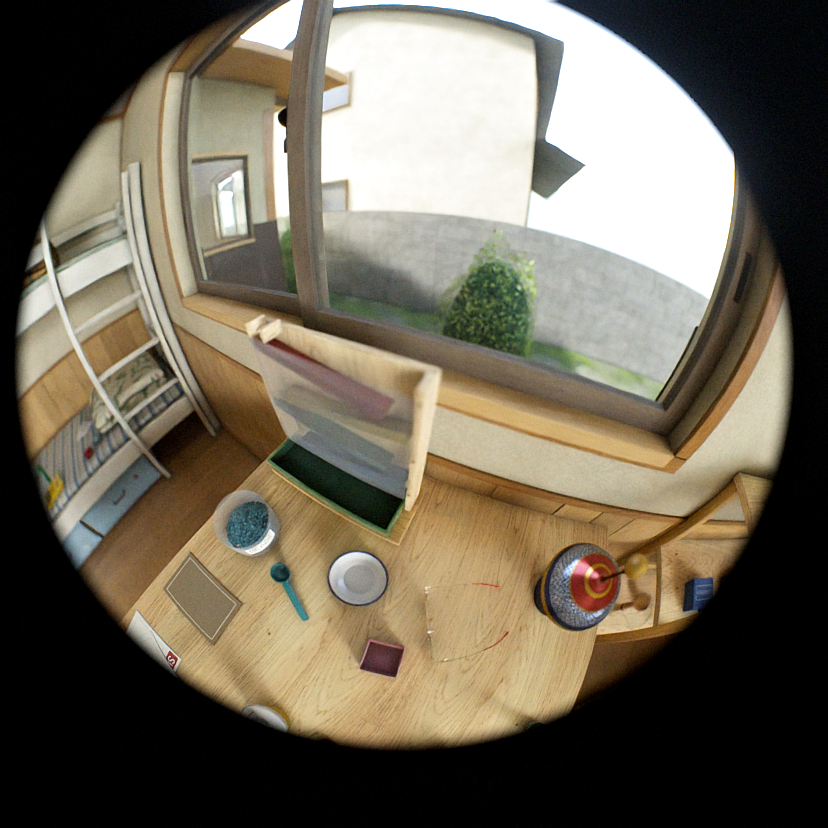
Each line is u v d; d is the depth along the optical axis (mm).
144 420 908
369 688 151
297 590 292
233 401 946
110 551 441
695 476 212
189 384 1149
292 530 391
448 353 379
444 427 419
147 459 895
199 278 718
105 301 936
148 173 464
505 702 107
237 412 1005
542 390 336
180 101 296
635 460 263
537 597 273
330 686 145
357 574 331
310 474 485
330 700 120
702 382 189
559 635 200
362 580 322
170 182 470
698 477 209
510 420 337
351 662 192
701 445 193
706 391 184
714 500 184
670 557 244
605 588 181
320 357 349
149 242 713
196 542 311
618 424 291
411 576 338
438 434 436
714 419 163
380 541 394
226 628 187
